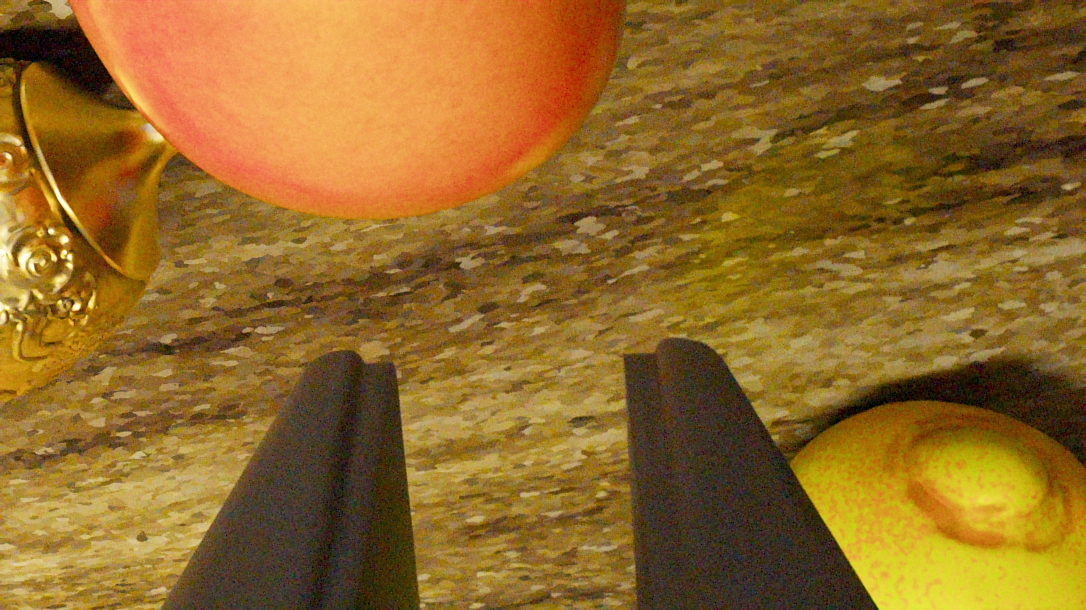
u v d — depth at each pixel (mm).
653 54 317
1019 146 337
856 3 306
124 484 449
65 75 308
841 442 394
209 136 210
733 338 391
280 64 197
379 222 359
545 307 383
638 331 390
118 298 301
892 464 381
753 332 389
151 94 212
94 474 445
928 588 368
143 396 415
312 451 59
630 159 341
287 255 368
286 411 62
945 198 350
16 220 288
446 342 394
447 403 415
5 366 299
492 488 448
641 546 54
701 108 329
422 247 365
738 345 394
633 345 394
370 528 56
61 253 290
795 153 339
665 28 312
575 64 204
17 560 485
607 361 400
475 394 412
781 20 310
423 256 368
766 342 392
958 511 369
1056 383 405
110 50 213
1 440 432
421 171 206
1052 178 344
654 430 58
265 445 60
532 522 463
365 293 379
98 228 292
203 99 205
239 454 436
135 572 490
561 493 450
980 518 367
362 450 59
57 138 292
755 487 53
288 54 196
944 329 387
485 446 431
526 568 485
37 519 465
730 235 361
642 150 339
